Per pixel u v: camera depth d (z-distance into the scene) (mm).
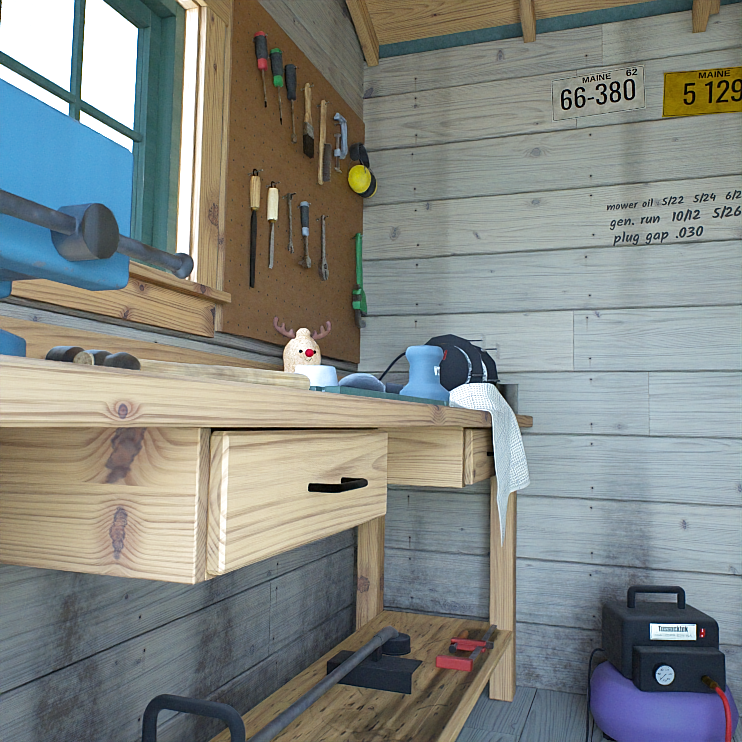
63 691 1292
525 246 2533
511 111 2587
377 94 2767
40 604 1243
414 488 2601
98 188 389
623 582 2344
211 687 1749
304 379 861
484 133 2614
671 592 2025
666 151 2401
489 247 2576
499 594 2330
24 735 1208
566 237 2489
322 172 2277
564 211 2498
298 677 1848
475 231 2597
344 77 2597
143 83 1655
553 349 2474
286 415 689
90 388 438
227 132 1801
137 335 1493
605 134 2472
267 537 705
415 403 1115
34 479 687
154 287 1520
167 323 1562
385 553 2617
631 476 2360
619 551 2355
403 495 2611
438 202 2652
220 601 1806
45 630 1253
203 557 635
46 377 405
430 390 1629
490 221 2582
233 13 1822
